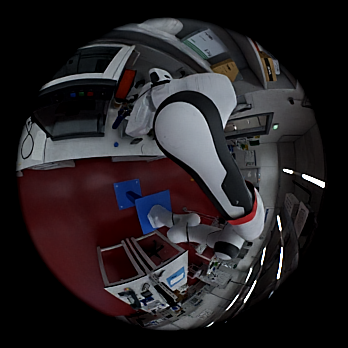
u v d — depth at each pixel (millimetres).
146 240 1651
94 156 492
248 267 2816
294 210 979
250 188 162
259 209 147
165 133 102
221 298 1494
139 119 210
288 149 1881
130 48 132
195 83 120
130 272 1277
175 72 512
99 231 1088
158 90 158
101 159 1196
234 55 203
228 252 201
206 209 3142
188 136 94
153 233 1615
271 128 1387
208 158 103
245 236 181
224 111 142
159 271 788
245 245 3386
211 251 3994
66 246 557
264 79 188
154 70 127
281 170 2309
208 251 3703
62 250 446
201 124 85
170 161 2080
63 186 762
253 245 3082
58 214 627
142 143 727
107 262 1026
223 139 92
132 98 588
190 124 87
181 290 984
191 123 86
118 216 1345
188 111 82
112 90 176
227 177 106
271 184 2748
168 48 267
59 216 634
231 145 3589
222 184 113
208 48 177
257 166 3272
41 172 435
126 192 1414
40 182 412
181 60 404
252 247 3096
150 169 1767
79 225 870
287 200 1565
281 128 1158
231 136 2771
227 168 102
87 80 97
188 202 2477
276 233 2151
